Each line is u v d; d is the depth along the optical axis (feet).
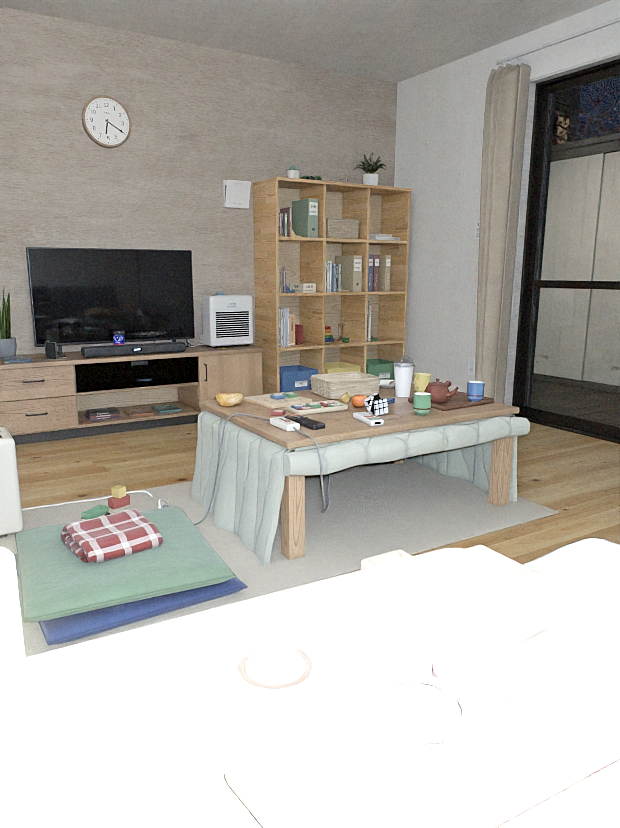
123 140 12.454
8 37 11.258
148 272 12.763
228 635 0.713
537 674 0.655
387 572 0.817
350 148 15.197
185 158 13.244
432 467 10.134
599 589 2.863
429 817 0.447
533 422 13.315
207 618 0.703
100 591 5.484
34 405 11.369
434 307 15.279
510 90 12.171
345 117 14.973
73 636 5.270
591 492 9.100
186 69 12.918
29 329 12.330
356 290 14.903
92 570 5.828
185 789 0.508
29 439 11.587
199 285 13.918
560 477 9.762
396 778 0.520
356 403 8.158
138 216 12.979
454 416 7.742
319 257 14.294
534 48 11.692
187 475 9.797
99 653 0.647
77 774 0.523
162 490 9.073
